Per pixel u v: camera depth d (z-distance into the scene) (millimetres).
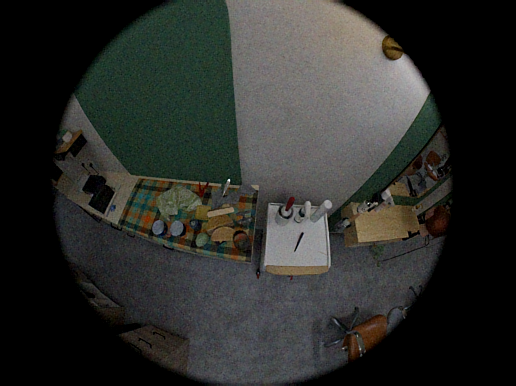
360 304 1016
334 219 1171
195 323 994
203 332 942
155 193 832
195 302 1132
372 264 1270
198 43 268
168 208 723
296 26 223
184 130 550
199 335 916
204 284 1253
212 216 688
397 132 400
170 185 868
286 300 1164
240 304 1150
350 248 1427
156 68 317
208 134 564
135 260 1308
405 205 842
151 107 448
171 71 335
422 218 704
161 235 669
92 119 450
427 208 882
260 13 204
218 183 872
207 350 816
